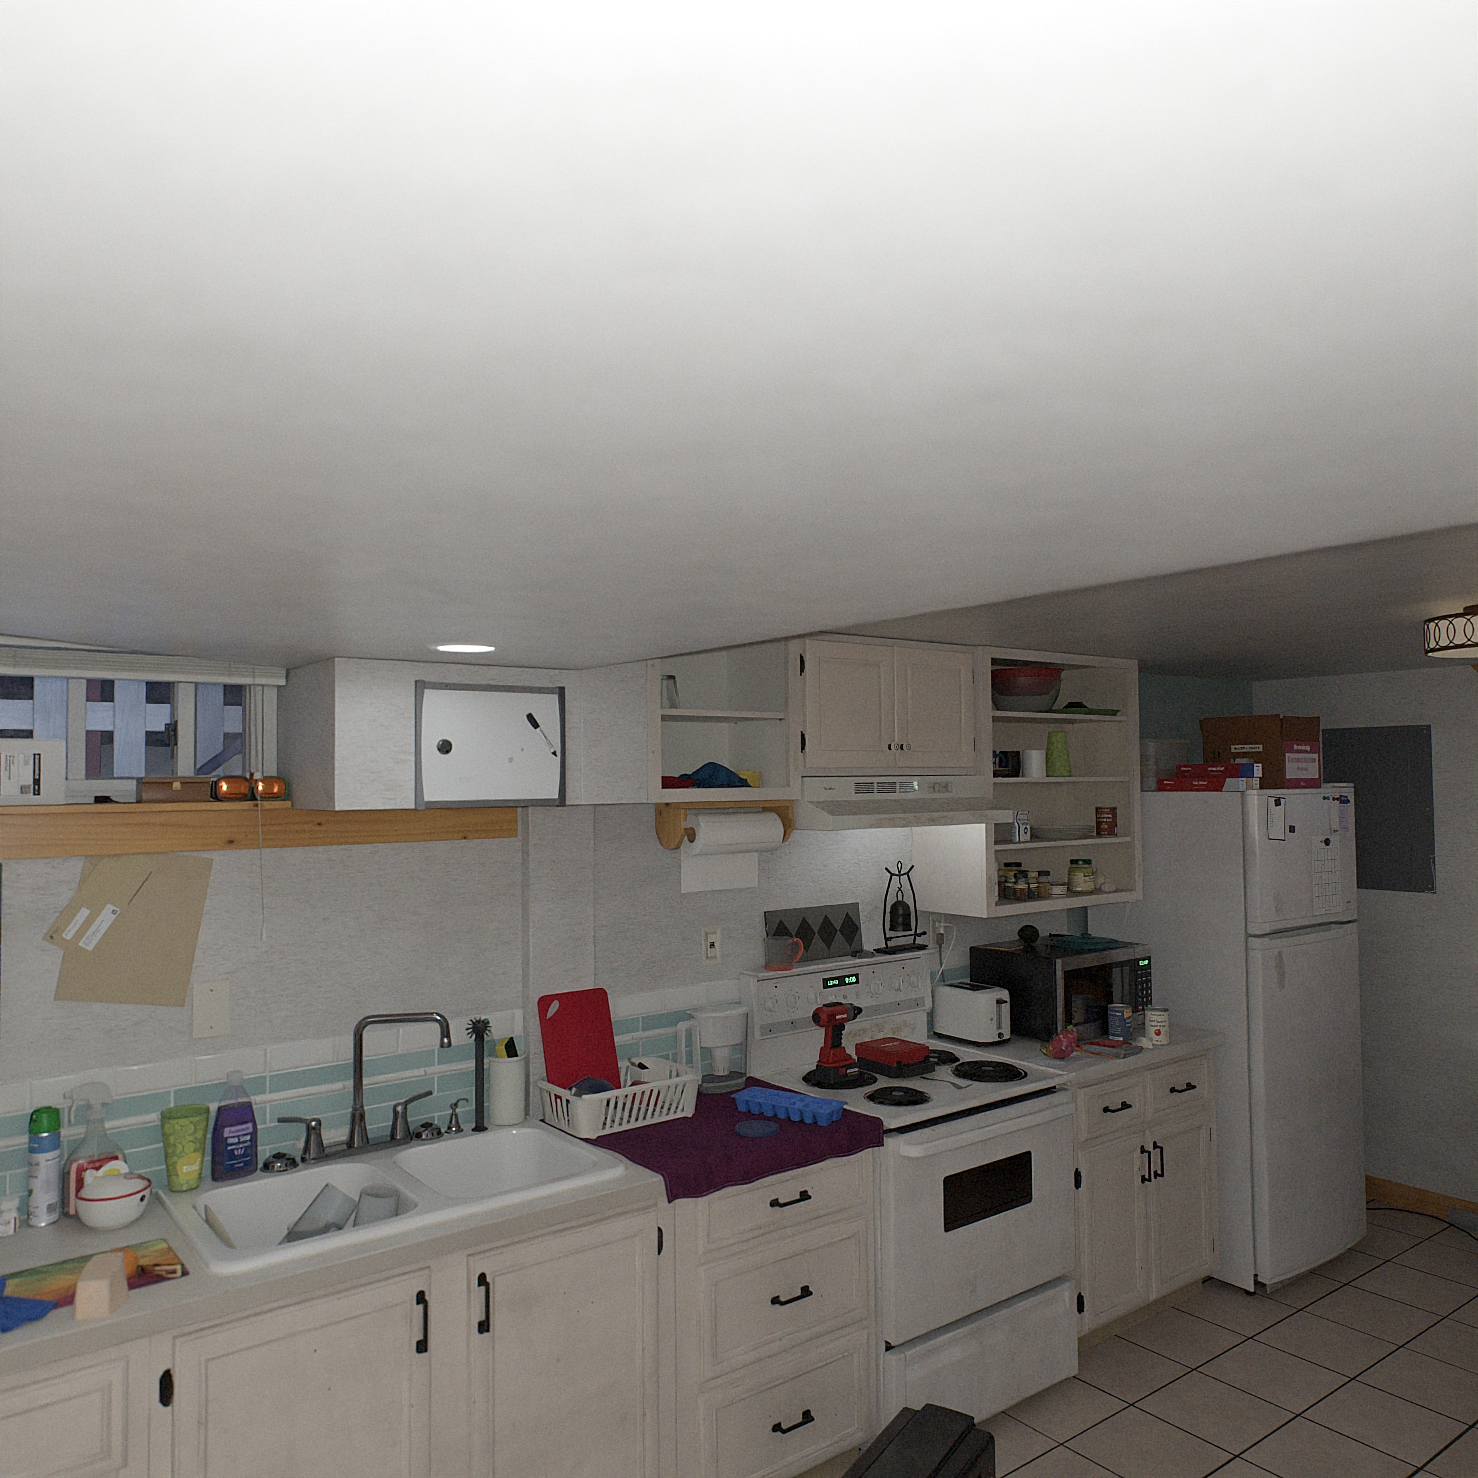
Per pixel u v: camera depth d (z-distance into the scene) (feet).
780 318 2.266
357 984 9.260
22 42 1.409
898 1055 11.220
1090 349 2.449
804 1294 9.216
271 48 1.423
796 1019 11.650
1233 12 1.376
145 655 8.428
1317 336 2.393
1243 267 2.063
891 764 11.480
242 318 2.242
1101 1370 11.516
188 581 5.117
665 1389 8.589
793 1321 9.291
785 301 2.186
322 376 2.564
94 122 1.579
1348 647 12.956
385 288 2.112
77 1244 7.364
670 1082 9.802
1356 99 1.556
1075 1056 11.998
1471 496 3.794
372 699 8.315
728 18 1.375
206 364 2.485
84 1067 8.095
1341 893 14.056
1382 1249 14.388
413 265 2.020
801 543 4.425
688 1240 8.757
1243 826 13.230
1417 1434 10.372
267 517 3.908
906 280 2.100
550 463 3.279
